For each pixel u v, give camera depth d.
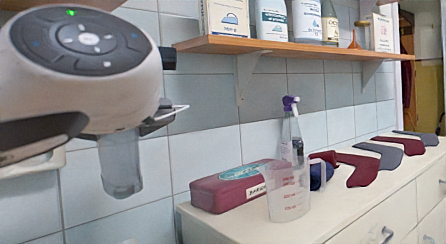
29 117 0.198
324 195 0.620
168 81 0.611
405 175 0.726
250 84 0.770
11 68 0.179
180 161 0.628
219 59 0.702
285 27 0.743
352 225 0.531
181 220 0.627
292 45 0.665
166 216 0.604
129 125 0.306
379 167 0.770
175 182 0.619
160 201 0.596
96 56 0.207
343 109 1.089
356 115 1.155
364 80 1.188
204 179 0.603
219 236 0.487
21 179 0.445
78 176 0.497
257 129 0.785
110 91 0.222
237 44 0.554
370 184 0.674
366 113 1.213
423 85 2.594
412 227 0.733
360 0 1.175
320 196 0.616
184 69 0.637
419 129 2.646
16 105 0.188
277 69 0.843
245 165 0.694
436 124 2.541
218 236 0.489
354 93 1.147
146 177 0.577
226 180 0.591
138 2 0.571
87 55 0.203
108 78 0.211
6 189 0.433
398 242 0.672
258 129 0.788
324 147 1.000
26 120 0.197
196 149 0.655
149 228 0.579
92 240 0.510
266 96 0.810
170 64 0.386
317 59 0.980
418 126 2.651
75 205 0.493
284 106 0.862
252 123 0.773
